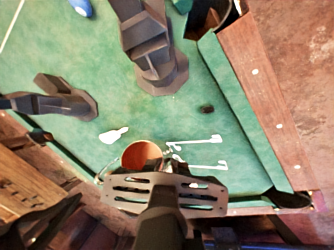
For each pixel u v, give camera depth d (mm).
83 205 2488
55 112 335
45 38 331
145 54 182
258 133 294
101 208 2495
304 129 922
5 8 315
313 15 642
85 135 488
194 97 320
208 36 225
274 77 233
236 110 280
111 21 278
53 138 592
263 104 259
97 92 378
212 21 255
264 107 262
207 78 291
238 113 282
